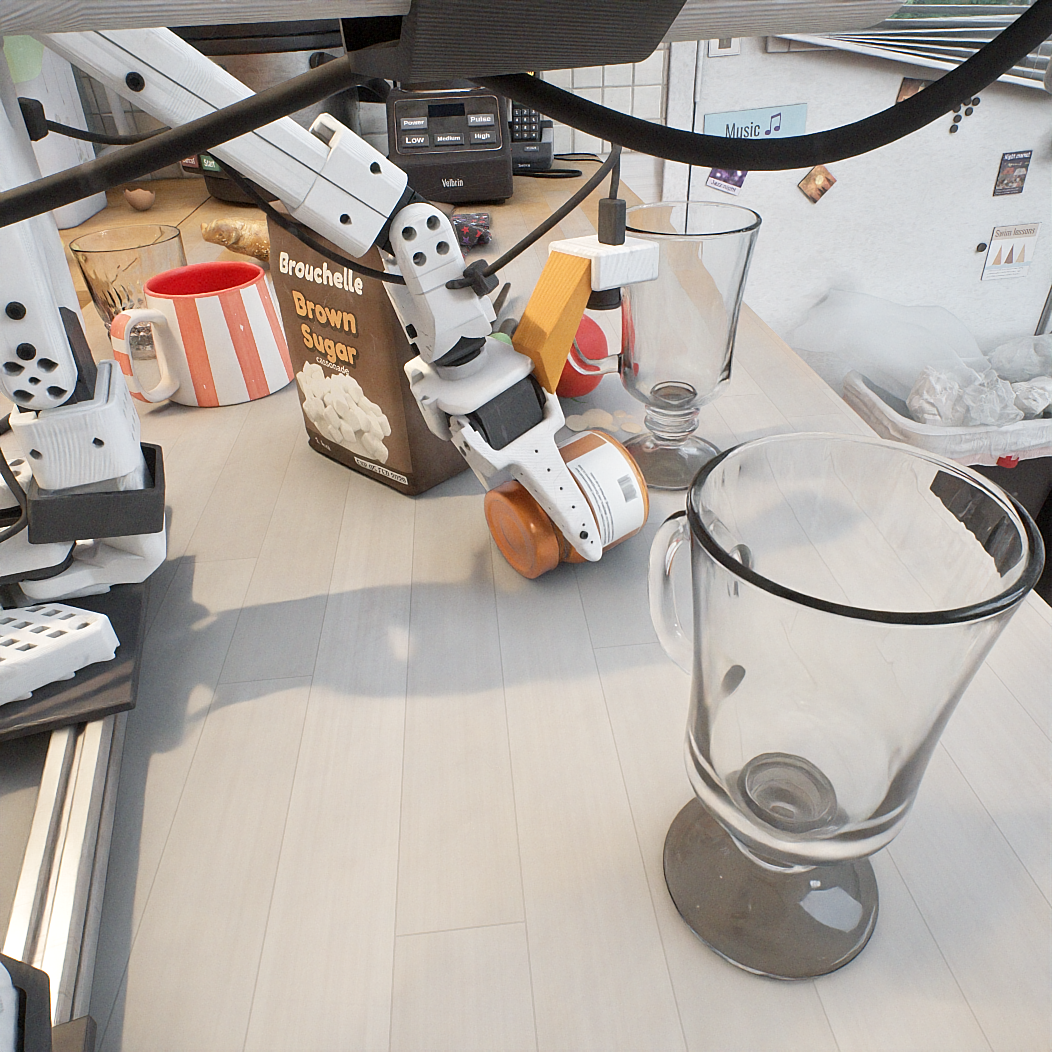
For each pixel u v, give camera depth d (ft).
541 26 0.183
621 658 1.134
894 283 5.284
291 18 0.169
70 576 1.053
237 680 1.124
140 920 0.832
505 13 0.175
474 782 0.964
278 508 1.504
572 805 0.932
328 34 3.482
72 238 3.380
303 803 0.947
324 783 0.970
